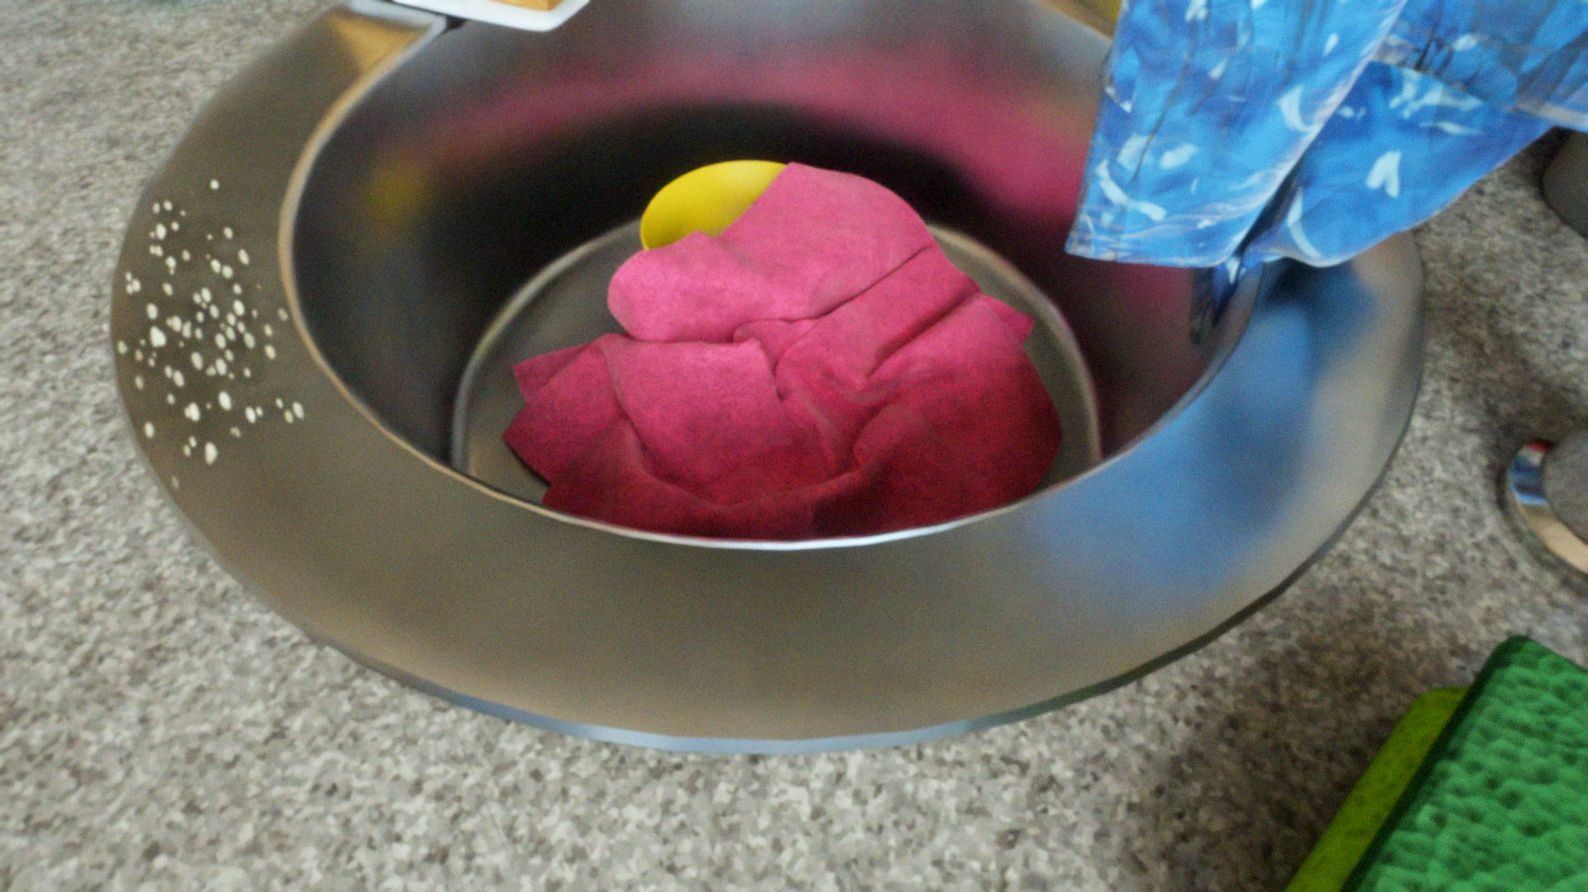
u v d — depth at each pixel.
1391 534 0.217
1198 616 0.199
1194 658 0.196
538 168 0.450
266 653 0.194
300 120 0.320
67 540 0.212
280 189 0.296
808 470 0.398
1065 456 0.410
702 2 0.438
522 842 0.171
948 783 0.178
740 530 0.325
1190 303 0.339
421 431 0.381
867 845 0.171
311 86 0.335
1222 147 0.236
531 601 0.200
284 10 0.378
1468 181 0.225
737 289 0.402
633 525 0.330
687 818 0.174
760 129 0.498
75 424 0.234
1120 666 0.191
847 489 0.350
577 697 0.185
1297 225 0.253
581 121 0.453
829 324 0.414
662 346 0.377
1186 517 0.216
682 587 0.203
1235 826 0.174
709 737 0.181
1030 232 0.466
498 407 0.426
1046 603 0.201
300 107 0.326
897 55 0.452
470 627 0.196
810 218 0.442
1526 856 0.134
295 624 0.198
